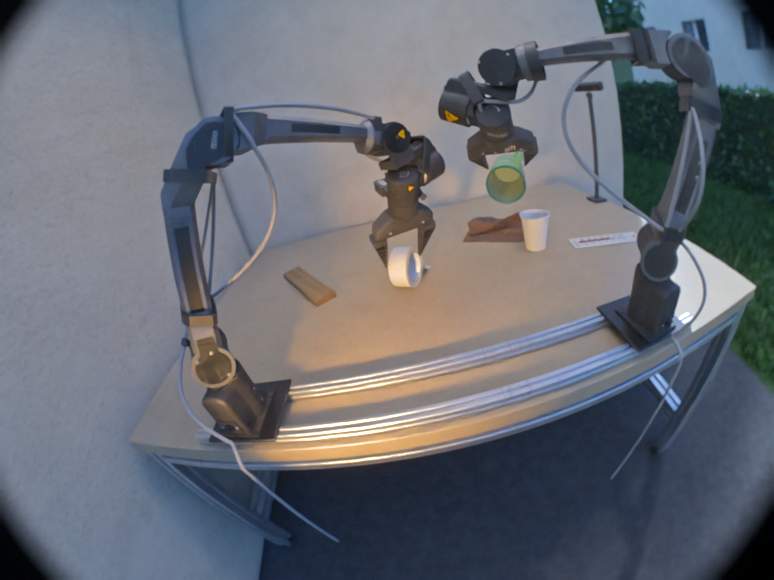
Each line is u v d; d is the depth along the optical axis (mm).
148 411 495
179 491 538
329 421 422
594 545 497
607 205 874
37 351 289
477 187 1263
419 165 491
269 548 734
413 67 1028
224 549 565
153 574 296
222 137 293
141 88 656
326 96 1070
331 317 684
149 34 634
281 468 430
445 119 433
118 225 588
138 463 456
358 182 1239
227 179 1196
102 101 491
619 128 1114
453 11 908
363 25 937
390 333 582
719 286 374
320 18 911
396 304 668
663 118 3298
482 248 809
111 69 496
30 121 261
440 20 930
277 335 667
